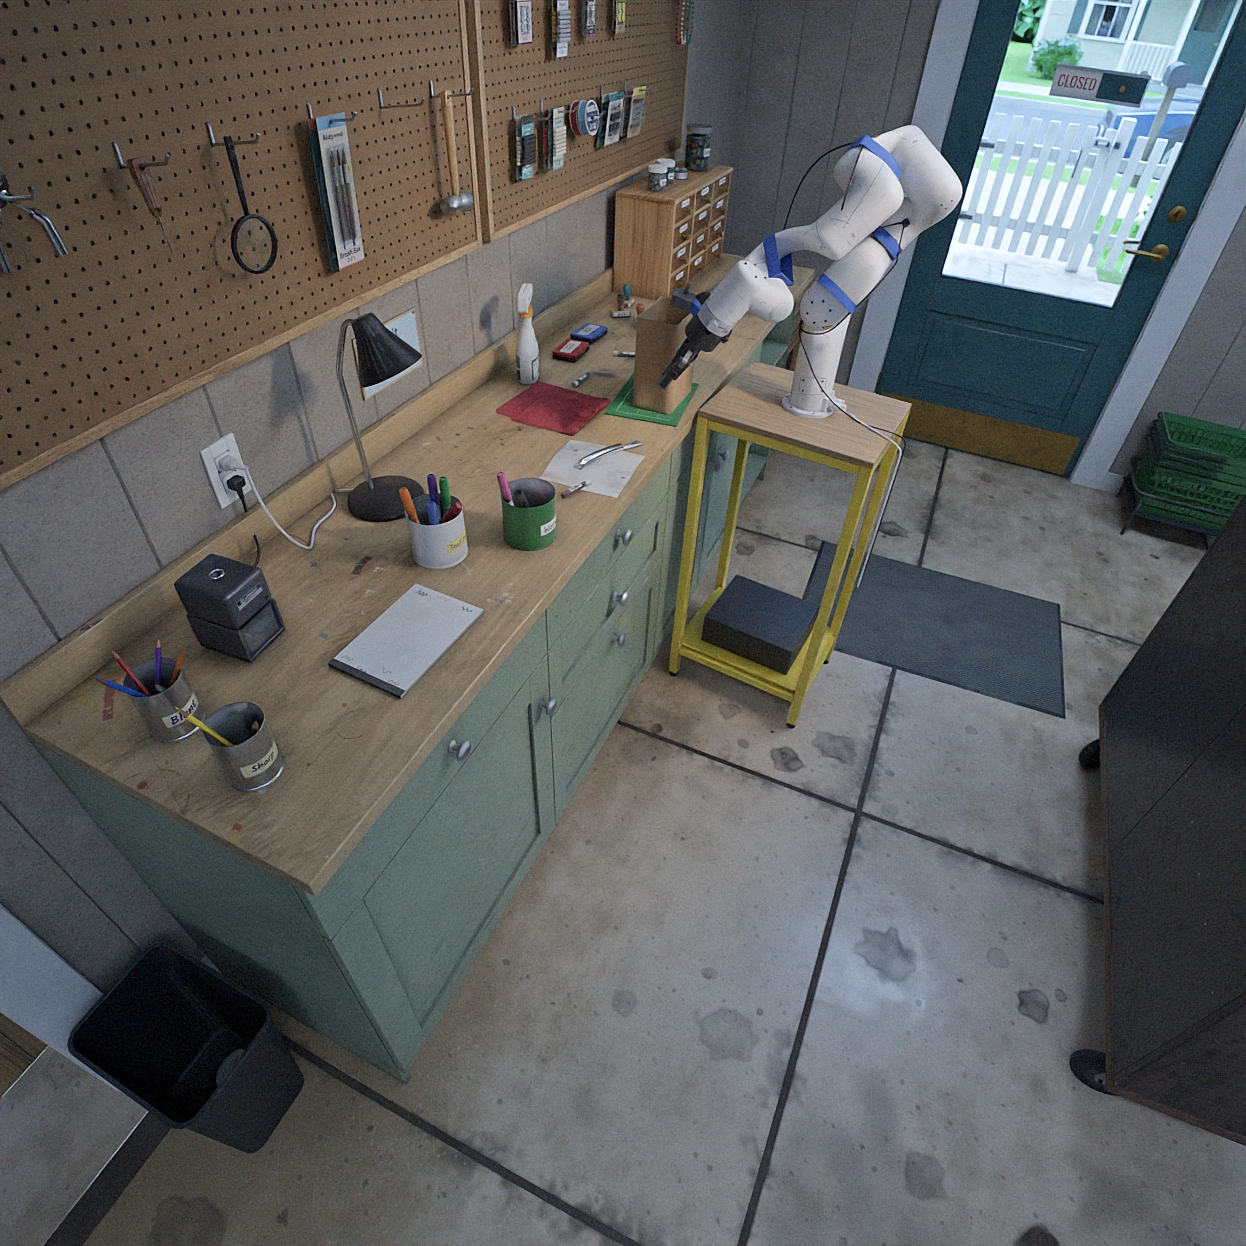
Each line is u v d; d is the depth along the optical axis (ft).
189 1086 4.809
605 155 6.820
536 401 5.878
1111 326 9.584
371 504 4.668
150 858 3.896
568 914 5.843
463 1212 4.394
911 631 8.391
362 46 3.942
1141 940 4.780
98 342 3.175
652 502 5.765
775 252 4.670
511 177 5.596
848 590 7.260
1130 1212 4.449
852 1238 4.353
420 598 4.095
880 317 10.707
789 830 6.471
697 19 7.871
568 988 5.422
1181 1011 4.067
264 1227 4.280
